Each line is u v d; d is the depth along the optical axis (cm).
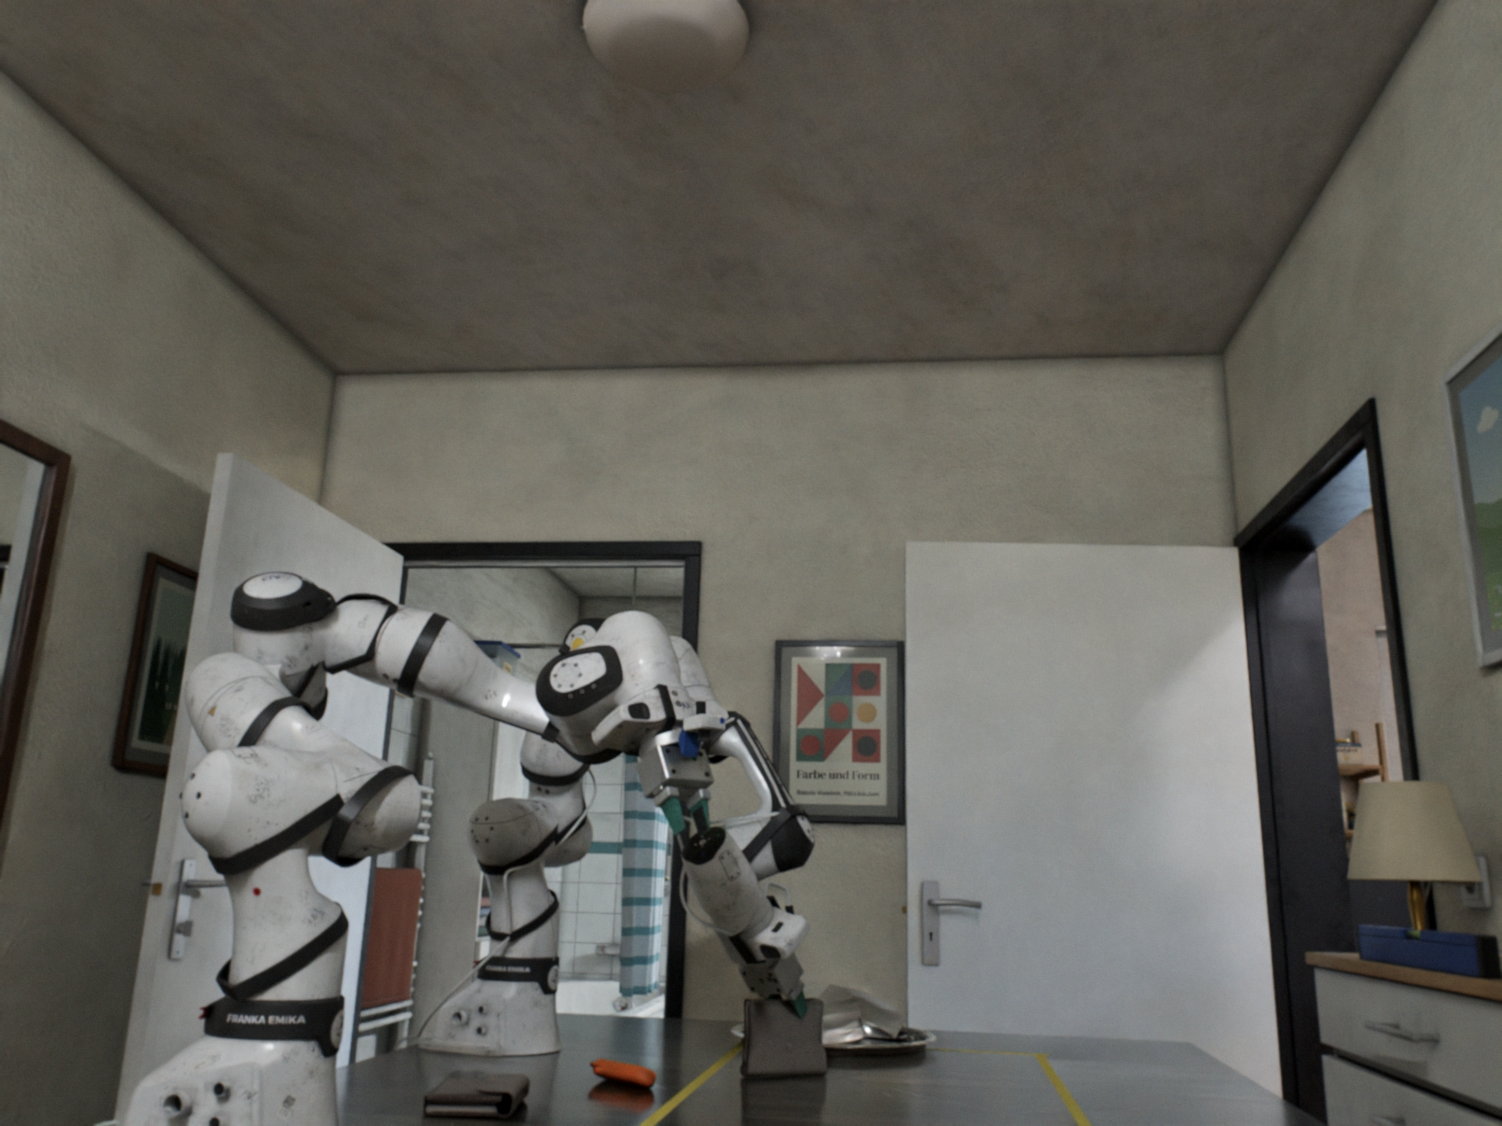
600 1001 594.6
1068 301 315.0
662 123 245.7
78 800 256.7
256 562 277.7
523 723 156.8
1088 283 305.4
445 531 357.4
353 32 221.7
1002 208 272.8
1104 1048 209.4
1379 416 231.6
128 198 274.1
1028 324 328.4
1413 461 216.4
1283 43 217.5
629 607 658.2
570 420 362.2
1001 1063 187.8
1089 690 310.5
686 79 219.1
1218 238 282.7
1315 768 306.2
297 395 351.1
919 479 344.3
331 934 120.1
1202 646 312.7
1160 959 292.7
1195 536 330.6
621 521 351.6
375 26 219.9
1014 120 241.5
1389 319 226.8
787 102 238.0
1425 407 211.5
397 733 418.6
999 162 255.6
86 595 259.5
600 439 359.4
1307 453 272.3
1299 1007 291.0
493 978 186.1
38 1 216.1
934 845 301.4
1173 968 292.0
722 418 356.5
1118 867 298.7
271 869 117.7
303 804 120.1
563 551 350.0
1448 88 202.3
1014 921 296.0
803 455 350.4
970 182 263.2
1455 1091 148.2
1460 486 195.3
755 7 212.4
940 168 258.3
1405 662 220.0
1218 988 290.5
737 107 240.0
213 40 224.9
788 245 291.3
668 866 617.9
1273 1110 153.4
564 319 333.5
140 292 278.3
